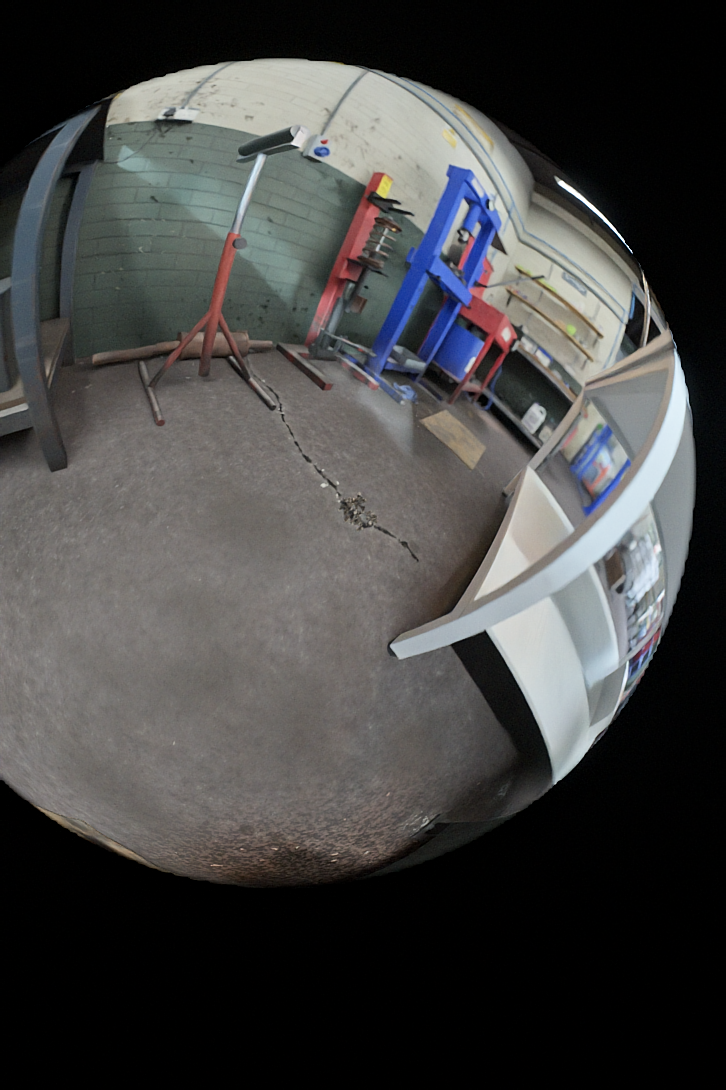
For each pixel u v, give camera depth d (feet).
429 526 2.600
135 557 1.559
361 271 3.367
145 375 2.810
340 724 1.142
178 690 1.093
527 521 1.962
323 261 3.673
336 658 1.474
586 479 11.745
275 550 1.930
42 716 0.576
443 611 1.906
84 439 2.036
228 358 3.702
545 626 1.091
